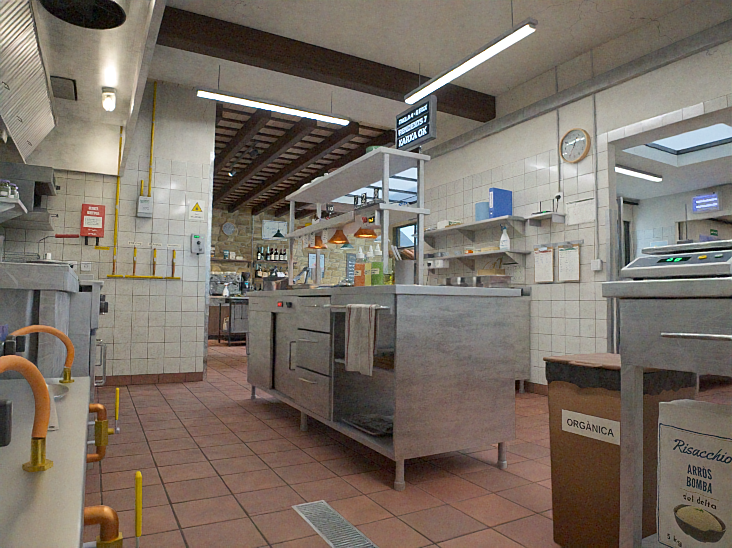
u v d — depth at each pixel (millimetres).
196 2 3562
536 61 4399
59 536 397
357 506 1979
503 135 5063
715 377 5566
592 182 4118
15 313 1251
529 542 1675
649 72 3694
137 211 4767
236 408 3778
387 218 2783
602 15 3644
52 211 4435
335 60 4262
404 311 2186
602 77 3989
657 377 1449
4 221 3815
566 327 4293
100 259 4615
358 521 1840
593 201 4098
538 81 4672
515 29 3381
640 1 3446
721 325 1041
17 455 601
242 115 5812
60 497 478
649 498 1433
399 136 3032
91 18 2709
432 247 5986
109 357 4615
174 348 4906
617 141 3967
